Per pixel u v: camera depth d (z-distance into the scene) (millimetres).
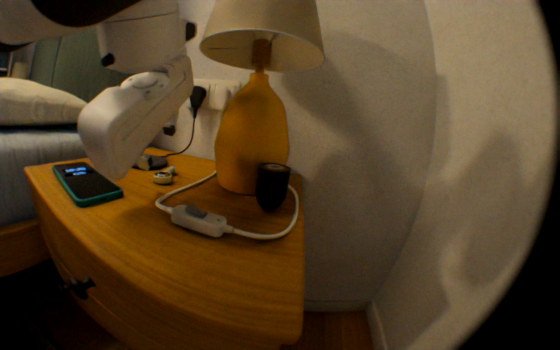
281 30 227
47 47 746
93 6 62
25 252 119
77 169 223
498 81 126
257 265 132
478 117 191
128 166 175
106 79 520
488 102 160
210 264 127
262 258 142
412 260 290
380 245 384
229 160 284
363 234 401
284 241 171
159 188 263
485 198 131
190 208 183
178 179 316
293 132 456
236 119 290
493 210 99
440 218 254
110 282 102
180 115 533
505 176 92
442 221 242
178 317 82
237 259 138
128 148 172
